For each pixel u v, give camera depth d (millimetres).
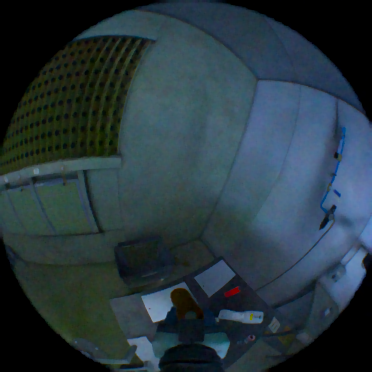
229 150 1008
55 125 190
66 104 176
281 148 695
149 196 813
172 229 1202
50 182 282
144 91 402
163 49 247
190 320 81
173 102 523
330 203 361
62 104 163
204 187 1103
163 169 757
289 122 565
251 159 964
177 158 769
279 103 573
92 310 338
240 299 333
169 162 753
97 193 562
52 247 394
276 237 776
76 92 173
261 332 136
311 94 257
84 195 472
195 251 1478
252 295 347
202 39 234
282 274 599
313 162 472
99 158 434
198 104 602
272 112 666
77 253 618
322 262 325
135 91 378
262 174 888
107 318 356
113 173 572
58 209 372
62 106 171
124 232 851
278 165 747
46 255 331
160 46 222
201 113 654
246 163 1016
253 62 393
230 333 172
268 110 692
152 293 302
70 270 542
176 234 1304
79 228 528
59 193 351
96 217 628
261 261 877
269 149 792
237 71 513
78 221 506
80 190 444
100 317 322
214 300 331
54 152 253
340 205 272
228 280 418
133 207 781
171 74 395
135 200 761
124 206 731
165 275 957
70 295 302
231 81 568
